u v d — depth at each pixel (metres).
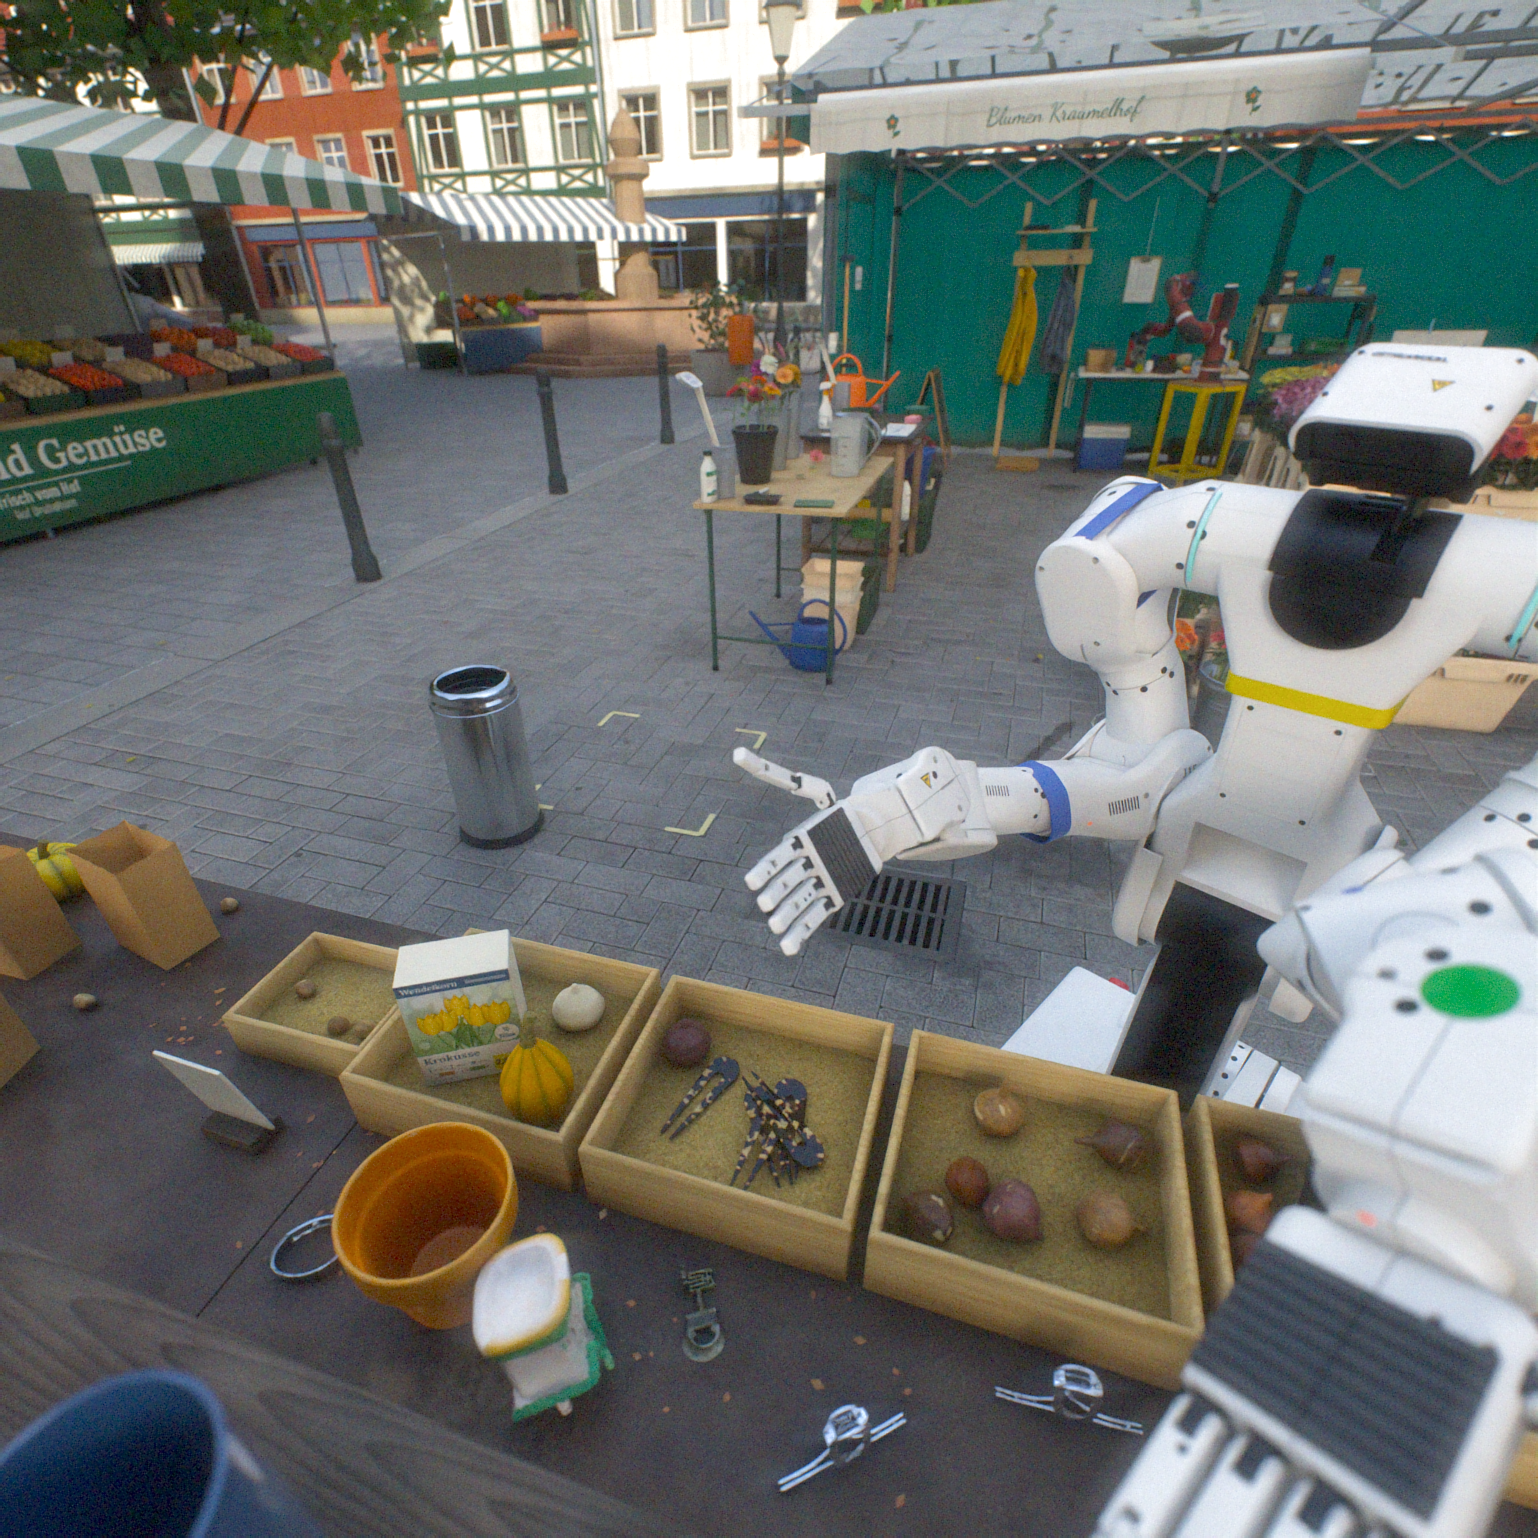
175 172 5.381
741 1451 0.630
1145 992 1.026
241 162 6.101
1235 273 6.501
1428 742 3.015
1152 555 0.789
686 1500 0.606
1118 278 6.782
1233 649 0.777
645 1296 0.727
